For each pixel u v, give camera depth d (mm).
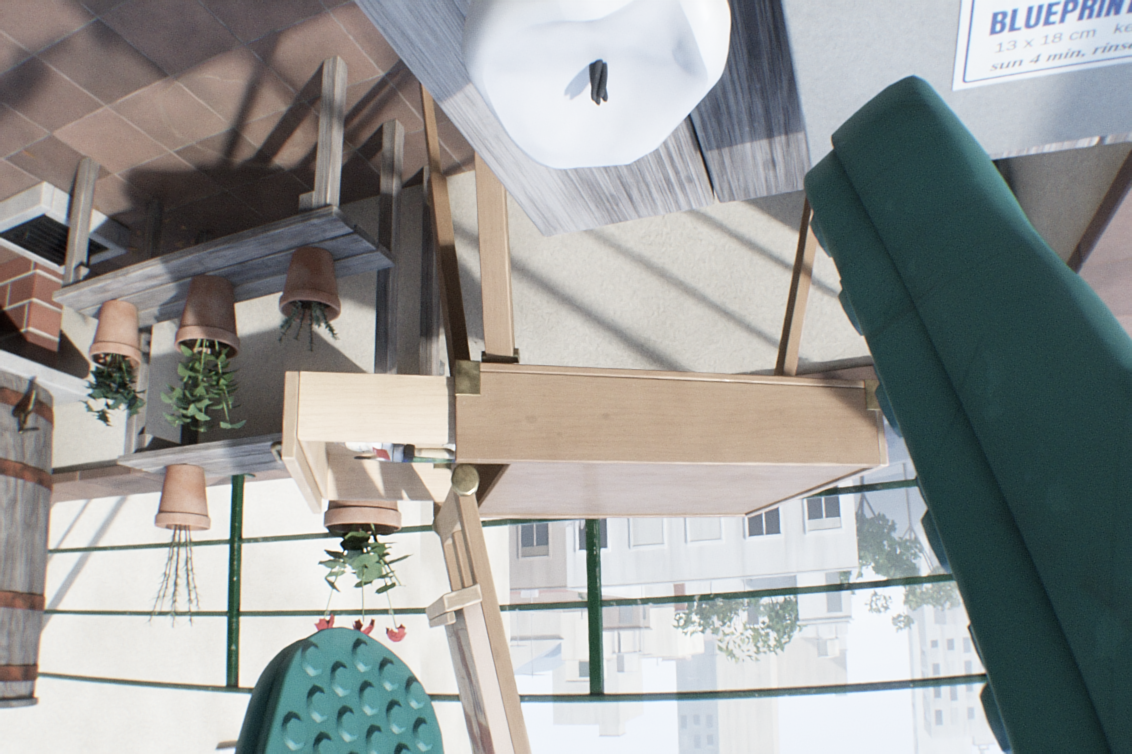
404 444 1023
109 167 1796
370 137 1780
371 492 1111
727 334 1656
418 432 798
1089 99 267
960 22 233
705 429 853
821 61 255
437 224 1292
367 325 1965
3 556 1839
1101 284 1077
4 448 1879
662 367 1692
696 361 1669
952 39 242
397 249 1685
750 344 1636
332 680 91
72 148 1704
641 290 1737
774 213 1666
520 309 1828
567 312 1787
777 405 878
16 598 1867
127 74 1492
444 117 1726
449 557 1068
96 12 1318
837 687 1536
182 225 2095
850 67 258
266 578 3699
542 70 209
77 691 2614
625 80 217
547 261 1826
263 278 1666
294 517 3950
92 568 2743
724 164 395
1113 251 972
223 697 3335
